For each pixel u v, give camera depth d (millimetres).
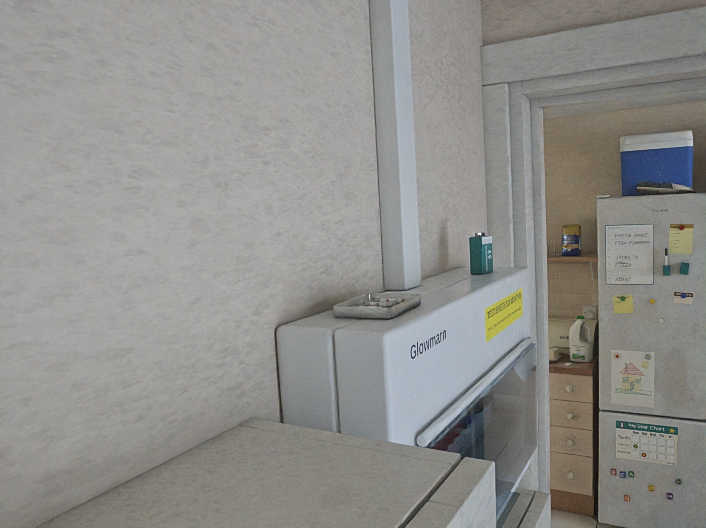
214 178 367
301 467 315
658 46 731
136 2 313
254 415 402
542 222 900
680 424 2841
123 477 306
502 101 842
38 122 265
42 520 265
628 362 2936
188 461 330
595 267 3581
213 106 366
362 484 291
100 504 282
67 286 278
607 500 3065
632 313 2900
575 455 3212
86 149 287
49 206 270
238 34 386
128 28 308
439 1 707
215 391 368
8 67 252
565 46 788
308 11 459
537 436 935
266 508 272
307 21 457
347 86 512
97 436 293
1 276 250
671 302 2802
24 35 258
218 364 371
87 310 288
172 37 336
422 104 660
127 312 309
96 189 292
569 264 3659
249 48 396
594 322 3472
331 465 316
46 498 268
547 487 949
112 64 300
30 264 262
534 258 907
